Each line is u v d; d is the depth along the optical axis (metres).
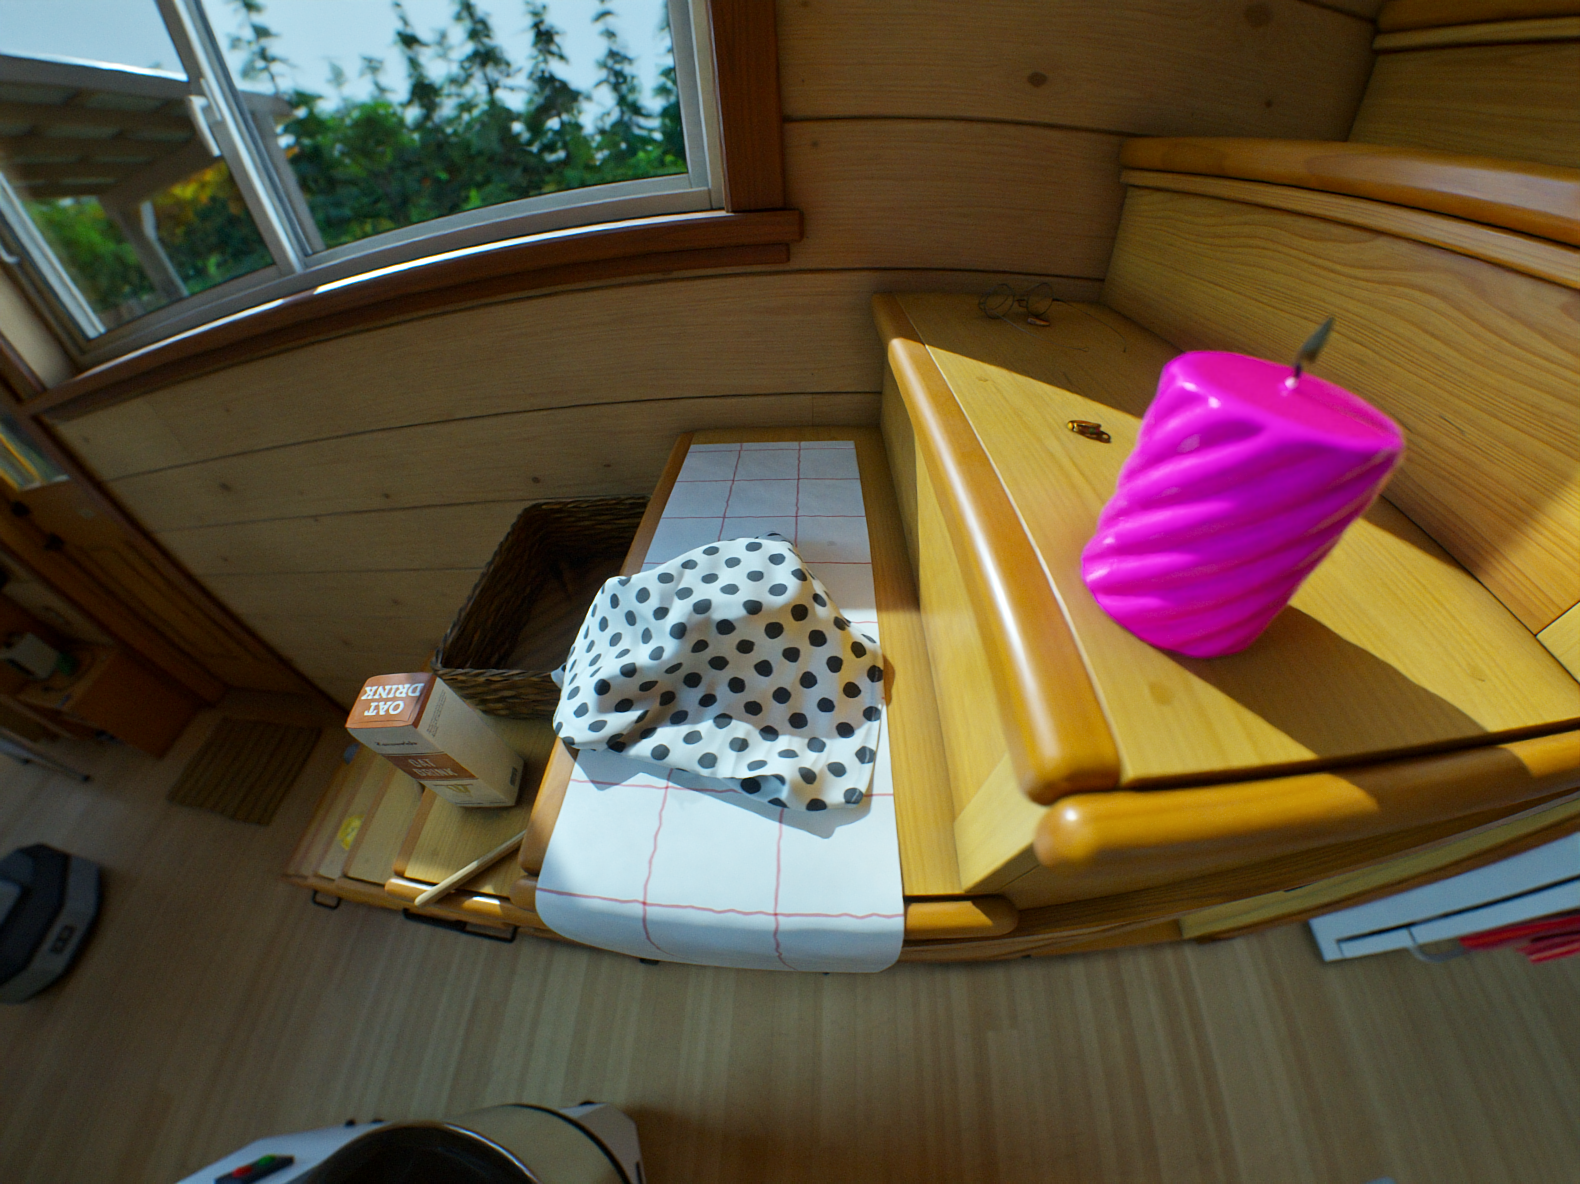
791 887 0.270
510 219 0.544
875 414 0.665
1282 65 0.303
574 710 0.351
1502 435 0.150
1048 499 0.223
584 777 0.327
